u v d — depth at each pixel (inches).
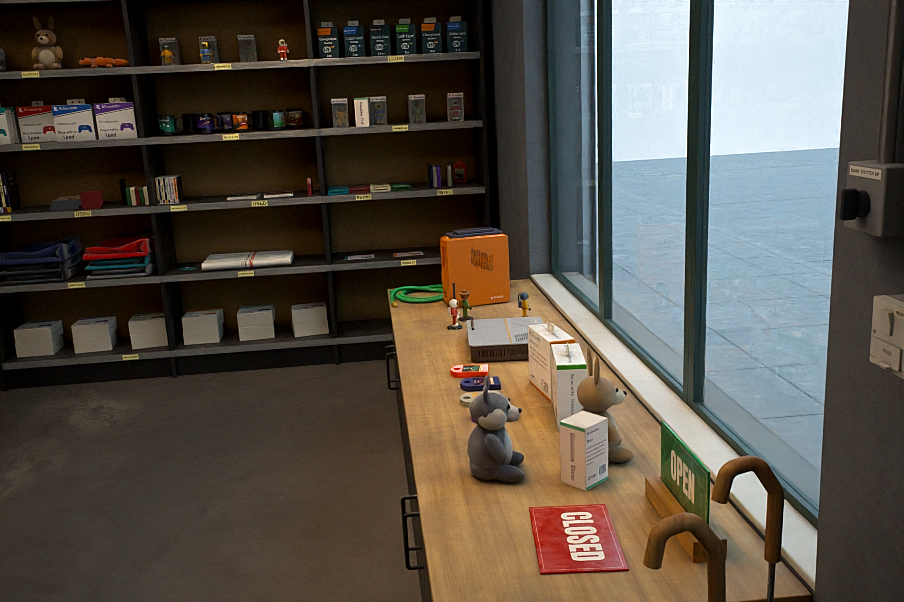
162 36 172.16
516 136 150.26
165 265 172.26
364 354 179.13
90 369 174.02
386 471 127.69
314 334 179.91
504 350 106.99
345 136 180.26
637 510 67.46
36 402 164.84
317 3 173.64
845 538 51.60
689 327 84.34
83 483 129.07
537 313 125.16
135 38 162.54
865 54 46.05
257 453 136.39
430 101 180.36
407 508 116.26
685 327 85.42
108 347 176.28
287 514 116.33
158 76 173.82
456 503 69.98
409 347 112.04
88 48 171.31
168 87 174.49
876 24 44.93
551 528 65.08
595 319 117.96
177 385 170.30
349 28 167.77
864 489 49.15
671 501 65.27
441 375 100.70
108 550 109.62
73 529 115.46
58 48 163.44
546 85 139.80
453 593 57.75
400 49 169.65
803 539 60.94
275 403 157.76
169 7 171.05
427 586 72.72
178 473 130.70
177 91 174.84
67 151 175.40
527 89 139.64
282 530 112.19
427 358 107.19
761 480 47.64
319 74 176.85
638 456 76.91
